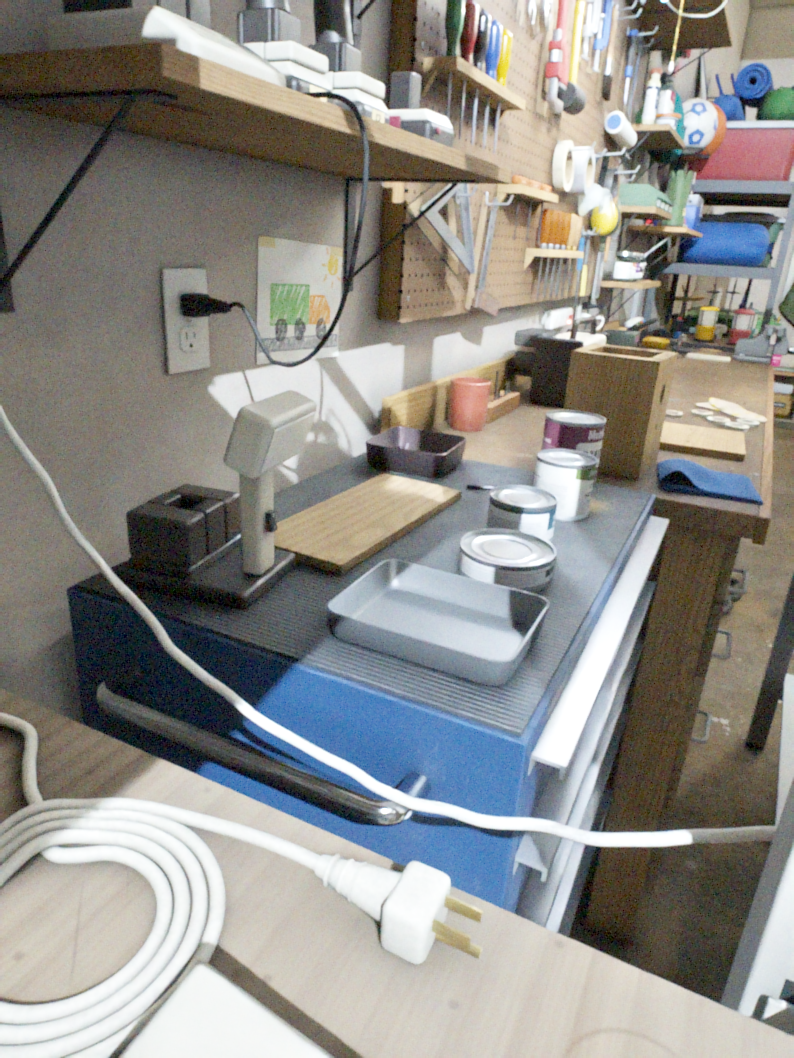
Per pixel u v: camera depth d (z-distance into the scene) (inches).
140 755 15.41
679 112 110.07
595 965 11.44
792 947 11.66
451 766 21.55
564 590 29.08
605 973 11.32
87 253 27.07
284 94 21.22
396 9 41.92
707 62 161.70
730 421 64.61
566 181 71.45
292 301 39.32
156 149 28.94
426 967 11.25
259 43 26.95
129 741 28.47
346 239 42.80
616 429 45.82
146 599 26.43
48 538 28.21
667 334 151.73
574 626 26.32
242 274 35.23
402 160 31.31
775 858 12.15
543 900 26.03
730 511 41.38
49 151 24.84
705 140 118.73
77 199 26.21
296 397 26.16
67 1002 10.19
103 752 15.43
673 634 46.19
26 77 18.95
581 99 65.88
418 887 11.46
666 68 120.46
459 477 42.55
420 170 35.08
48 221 22.15
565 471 35.75
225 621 25.25
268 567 27.72
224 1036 8.67
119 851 12.71
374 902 11.49
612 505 39.32
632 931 56.78
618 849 53.12
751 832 13.47
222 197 32.87
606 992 11.03
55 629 29.47
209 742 23.20
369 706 22.27
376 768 22.95
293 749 24.40
